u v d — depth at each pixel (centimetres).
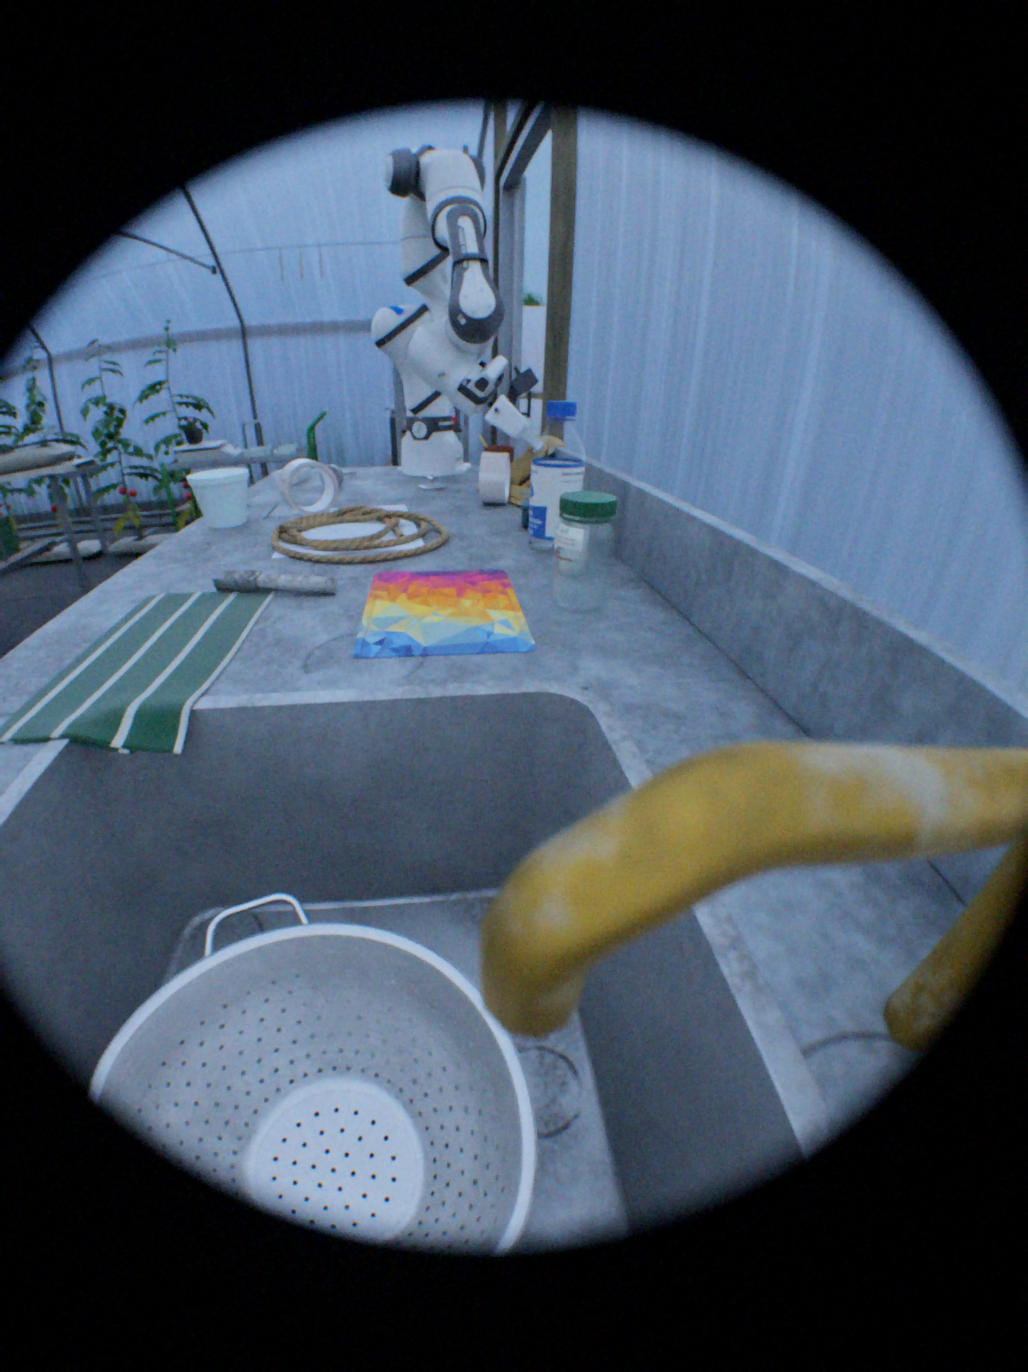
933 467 37.9
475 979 40.7
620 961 30.6
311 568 63.2
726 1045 18.9
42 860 28.1
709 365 71.4
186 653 42.7
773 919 21.7
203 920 44.3
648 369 92.0
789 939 20.8
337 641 45.5
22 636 245.3
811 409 52.0
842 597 29.9
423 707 37.9
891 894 22.4
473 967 41.6
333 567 63.5
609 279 106.0
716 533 44.0
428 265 101.4
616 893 7.3
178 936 42.2
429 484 110.7
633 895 7.2
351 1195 25.6
